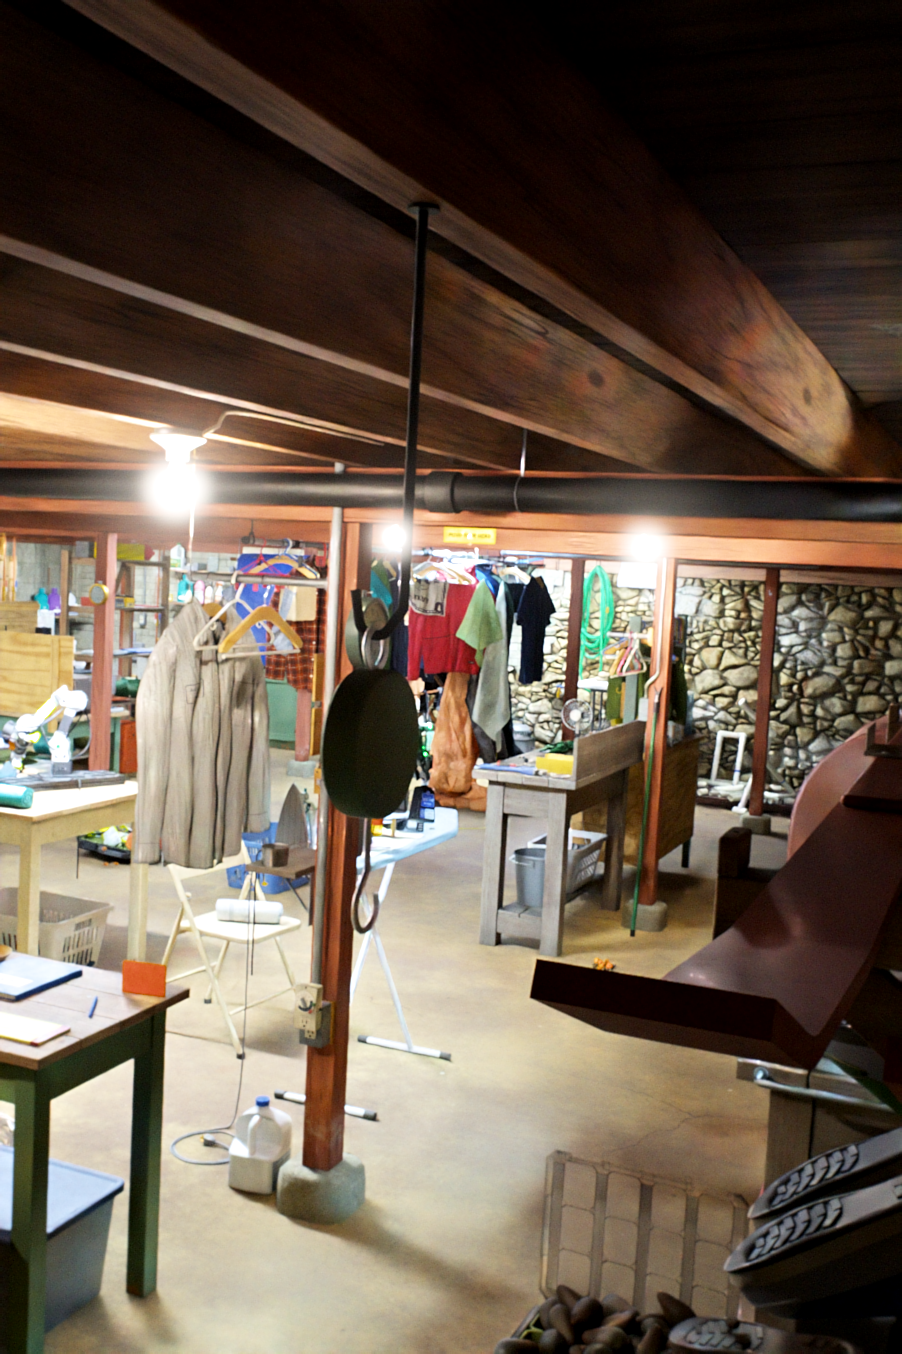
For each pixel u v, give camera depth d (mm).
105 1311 3241
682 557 6843
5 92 1101
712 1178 4133
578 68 1165
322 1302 3330
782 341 2158
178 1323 3207
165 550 13960
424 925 6874
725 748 11703
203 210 1368
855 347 2464
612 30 1093
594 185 1229
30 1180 2883
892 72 1148
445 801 10280
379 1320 3263
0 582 12397
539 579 9391
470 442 3104
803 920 617
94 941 5921
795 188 1497
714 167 1437
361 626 987
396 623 977
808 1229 1329
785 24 1064
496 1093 4716
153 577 14028
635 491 3108
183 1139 4216
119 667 12119
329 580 3679
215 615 3906
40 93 1138
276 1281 3416
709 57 1135
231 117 1355
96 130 1208
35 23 1126
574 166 1175
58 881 7390
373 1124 4402
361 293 1695
